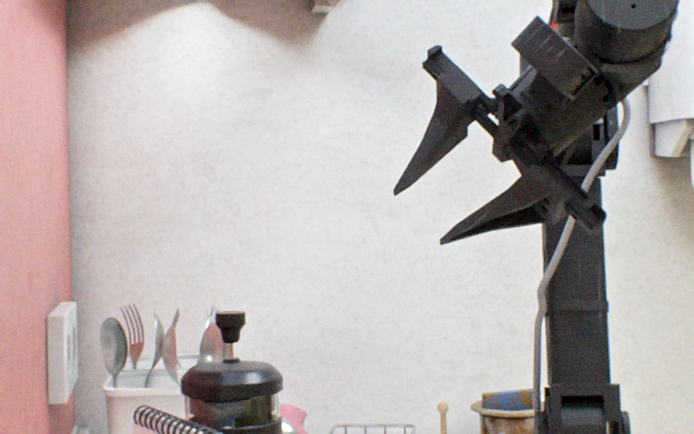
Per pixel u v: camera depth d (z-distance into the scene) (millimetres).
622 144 1493
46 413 1043
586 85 727
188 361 1322
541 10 1473
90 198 1379
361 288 1436
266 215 1415
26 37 942
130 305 1388
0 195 768
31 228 951
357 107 1433
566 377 989
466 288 1459
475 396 1463
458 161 1456
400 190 783
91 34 1377
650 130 1496
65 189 1307
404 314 1446
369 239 1437
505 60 1465
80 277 1378
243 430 902
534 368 1020
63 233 1268
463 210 1458
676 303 1508
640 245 1499
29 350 919
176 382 1083
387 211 1441
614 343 1494
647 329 1501
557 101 759
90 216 1379
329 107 1427
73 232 1376
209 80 1402
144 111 1389
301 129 1421
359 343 1436
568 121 769
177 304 1398
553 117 765
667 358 1507
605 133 1034
